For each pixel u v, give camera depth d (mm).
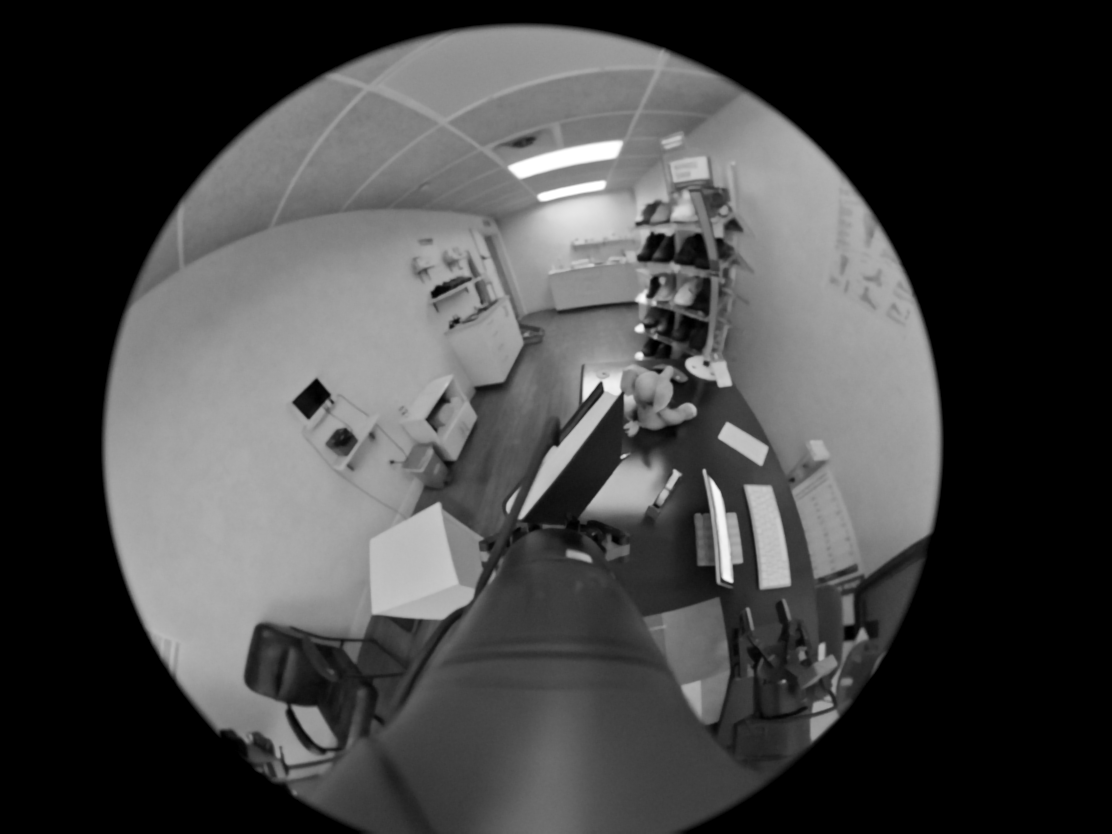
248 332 506
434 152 581
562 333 3249
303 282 730
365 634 1035
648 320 1127
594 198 2368
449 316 2202
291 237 518
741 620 156
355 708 381
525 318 4451
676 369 777
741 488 414
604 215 2597
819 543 381
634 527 477
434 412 1900
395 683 767
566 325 3461
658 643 285
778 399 804
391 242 1274
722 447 510
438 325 2047
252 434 613
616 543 159
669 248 704
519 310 4584
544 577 70
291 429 840
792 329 553
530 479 87
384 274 1313
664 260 736
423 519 927
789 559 242
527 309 4647
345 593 1024
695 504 449
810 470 541
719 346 1396
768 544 290
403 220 1303
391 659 893
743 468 442
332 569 985
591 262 3217
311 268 743
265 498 665
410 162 592
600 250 3198
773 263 492
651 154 791
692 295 769
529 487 88
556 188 1956
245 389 555
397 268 1420
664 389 490
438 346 2077
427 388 1873
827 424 420
